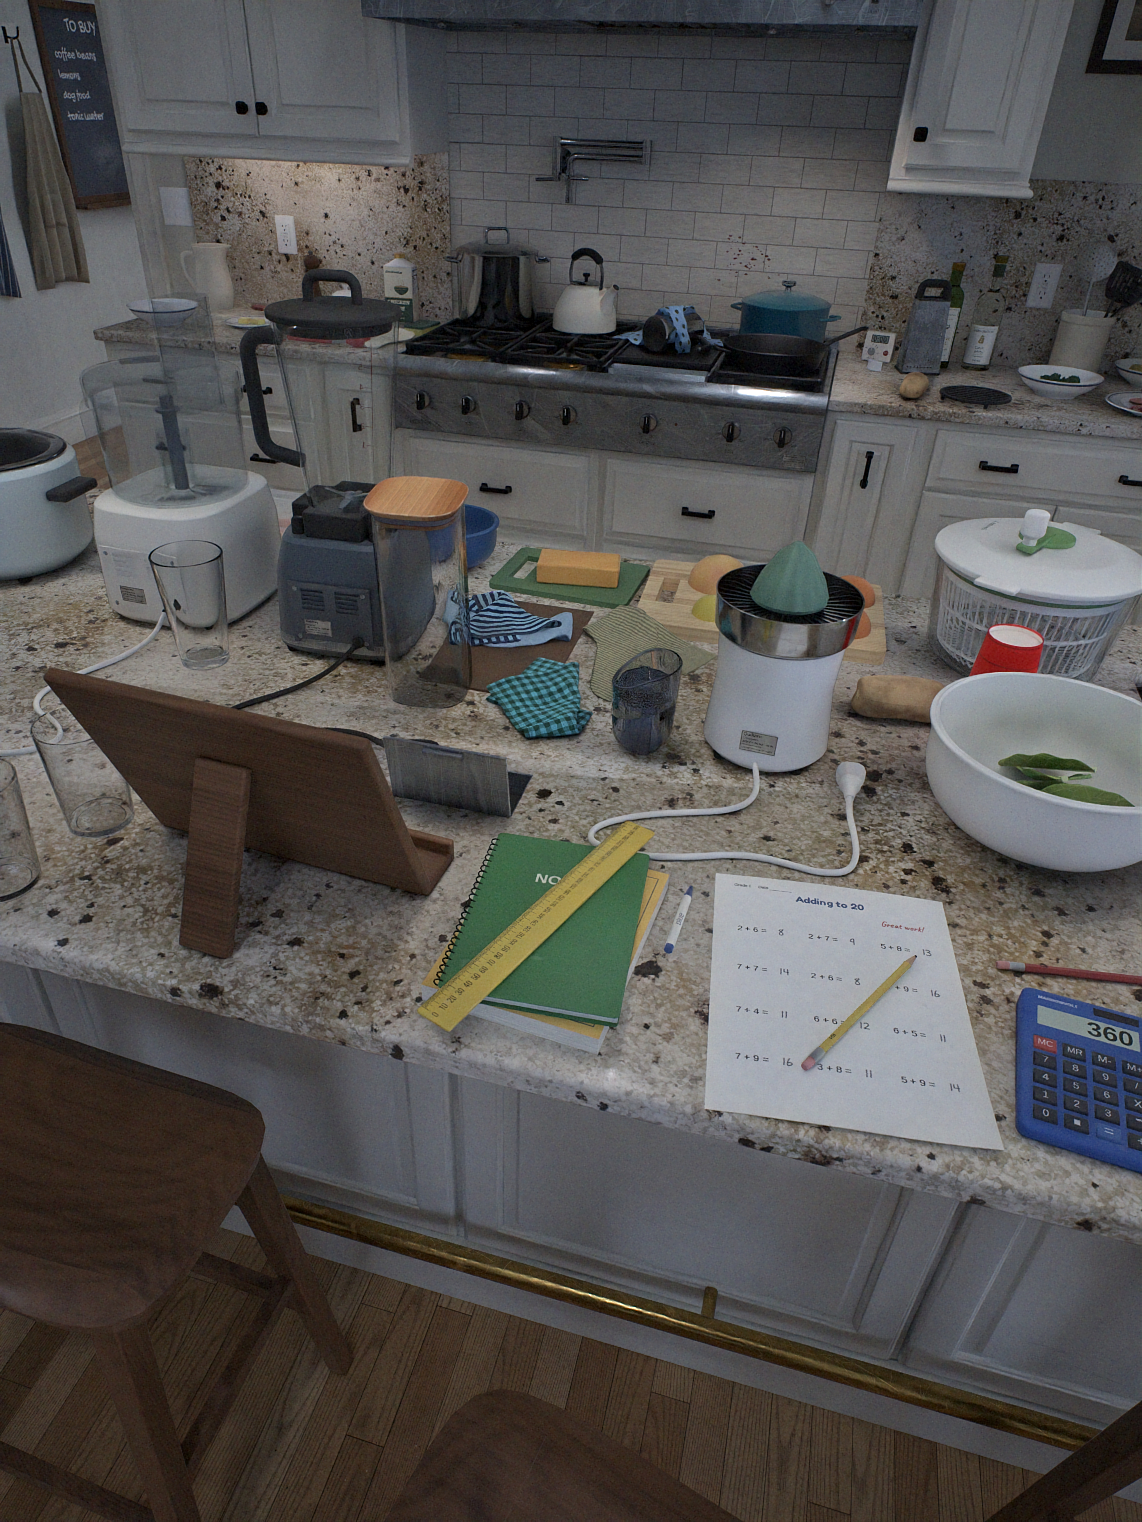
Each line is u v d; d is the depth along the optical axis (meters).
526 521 3.002
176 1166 1.000
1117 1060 0.773
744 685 1.069
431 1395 1.419
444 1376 1.441
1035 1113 0.732
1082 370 2.701
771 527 2.807
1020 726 1.110
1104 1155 0.712
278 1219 1.166
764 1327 1.390
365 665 1.306
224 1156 1.008
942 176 2.519
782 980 0.854
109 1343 0.913
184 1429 1.375
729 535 2.852
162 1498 1.035
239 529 1.347
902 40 2.634
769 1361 1.283
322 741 0.748
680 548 2.935
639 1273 1.383
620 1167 1.265
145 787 0.937
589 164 2.988
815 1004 0.832
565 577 1.509
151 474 1.415
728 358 2.685
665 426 2.697
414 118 2.806
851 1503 1.324
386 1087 1.308
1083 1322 1.184
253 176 3.258
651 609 1.427
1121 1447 0.945
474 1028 0.803
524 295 3.002
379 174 3.151
